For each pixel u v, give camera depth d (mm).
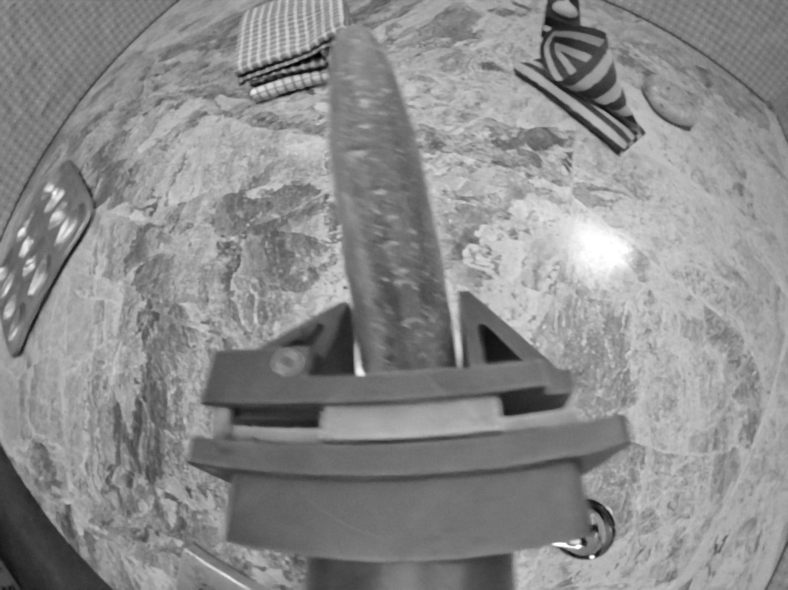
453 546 56
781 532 157
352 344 131
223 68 394
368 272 105
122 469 255
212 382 84
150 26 507
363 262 105
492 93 340
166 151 356
